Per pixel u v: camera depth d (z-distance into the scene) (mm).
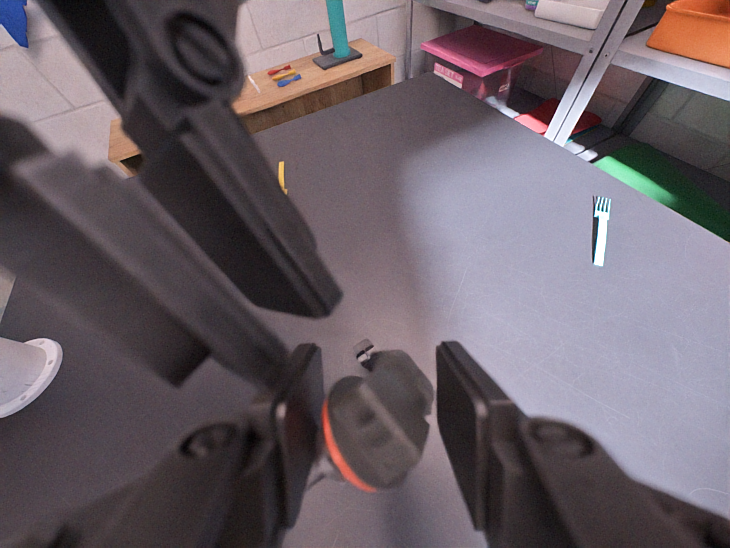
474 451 55
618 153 956
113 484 345
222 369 413
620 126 1030
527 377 361
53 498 344
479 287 442
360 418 68
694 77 558
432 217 537
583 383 351
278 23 1153
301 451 65
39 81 960
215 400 389
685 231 458
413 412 74
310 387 76
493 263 464
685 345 362
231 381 401
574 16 728
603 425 324
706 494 283
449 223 524
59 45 924
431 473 317
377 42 1392
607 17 629
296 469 61
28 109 994
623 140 1028
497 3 909
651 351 363
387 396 71
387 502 307
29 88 960
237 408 379
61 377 434
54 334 481
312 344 88
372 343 410
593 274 433
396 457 65
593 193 526
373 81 1358
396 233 524
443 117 732
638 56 616
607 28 638
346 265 495
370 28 1328
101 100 1069
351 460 63
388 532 293
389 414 66
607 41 648
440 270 468
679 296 399
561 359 369
